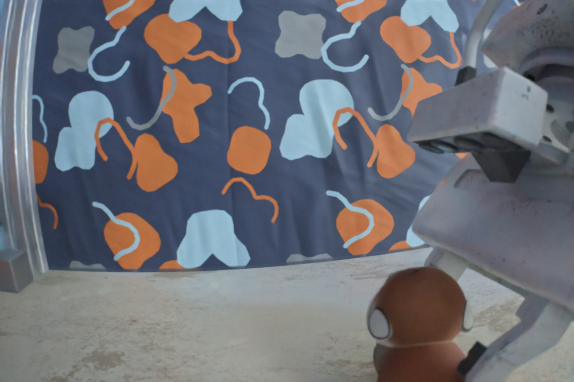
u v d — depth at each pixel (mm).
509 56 207
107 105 328
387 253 427
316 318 272
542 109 131
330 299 308
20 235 267
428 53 427
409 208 431
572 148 143
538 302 123
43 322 202
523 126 129
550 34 164
